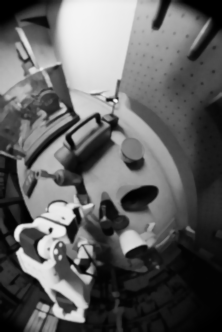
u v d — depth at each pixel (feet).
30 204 0.623
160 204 0.847
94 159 0.854
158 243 0.827
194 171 0.361
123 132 0.951
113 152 0.888
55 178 0.340
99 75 0.370
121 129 0.958
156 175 0.903
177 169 0.665
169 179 0.901
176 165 0.657
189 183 0.518
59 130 0.766
